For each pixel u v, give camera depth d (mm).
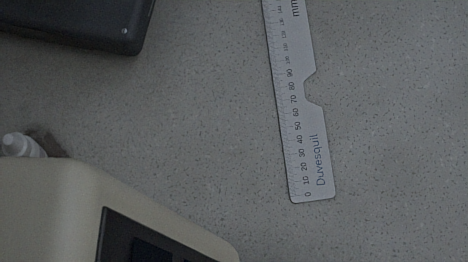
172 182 648
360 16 669
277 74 660
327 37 666
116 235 203
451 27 665
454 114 651
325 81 659
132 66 667
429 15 667
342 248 634
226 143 652
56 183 193
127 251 209
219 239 281
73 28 633
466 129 649
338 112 654
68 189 192
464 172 642
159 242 227
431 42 663
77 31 634
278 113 654
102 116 660
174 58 667
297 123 652
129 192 215
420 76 658
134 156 653
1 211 195
